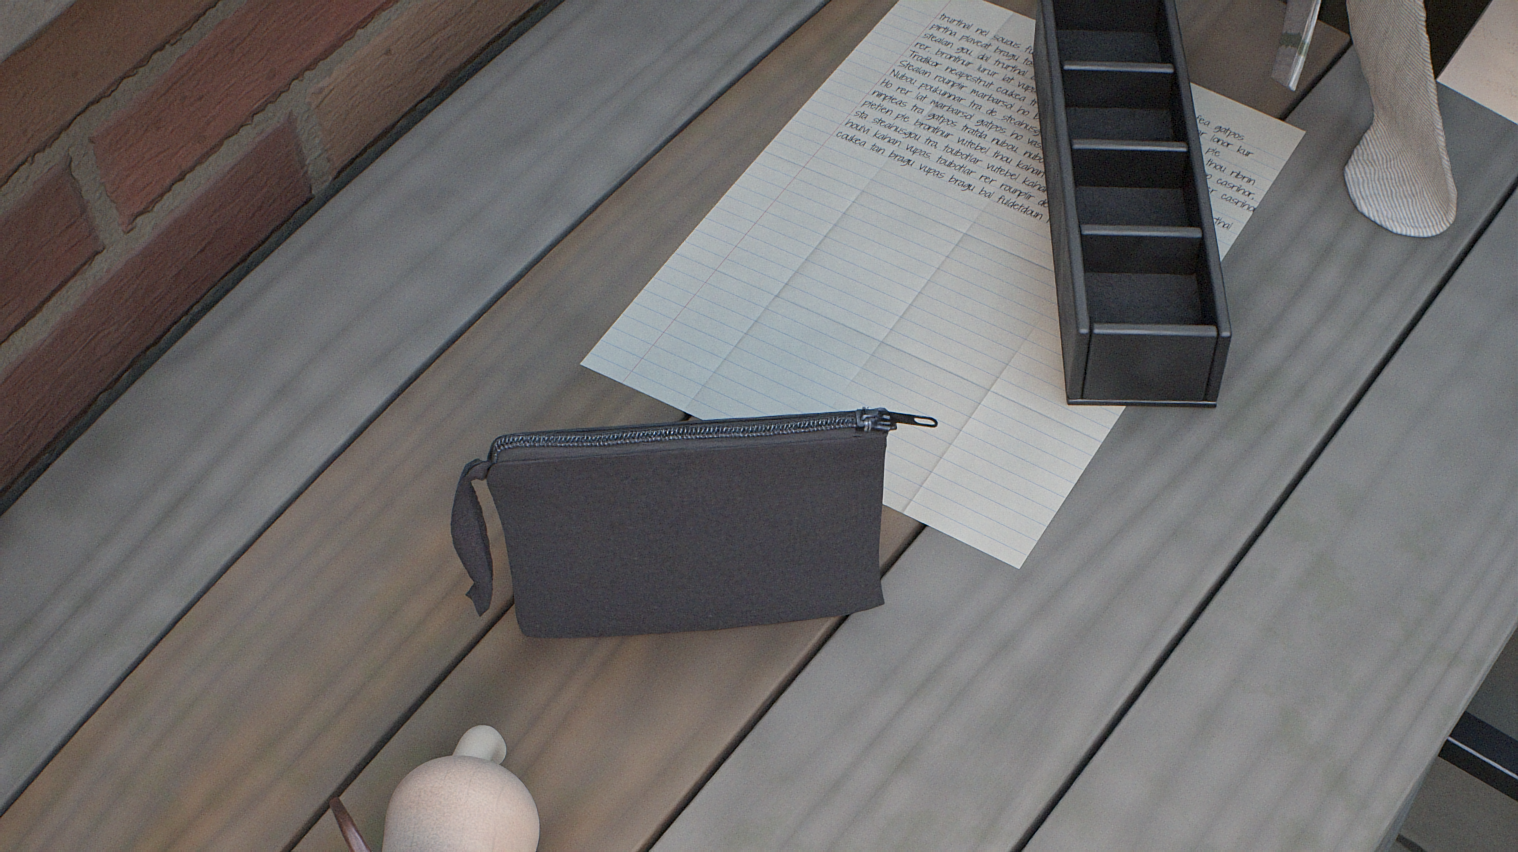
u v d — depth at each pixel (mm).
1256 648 835
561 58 980
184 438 880
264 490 867
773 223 930
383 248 926
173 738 816
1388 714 823
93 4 750
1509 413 890
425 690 827
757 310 907
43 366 858
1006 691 826
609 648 833
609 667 830
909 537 861
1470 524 863
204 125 856
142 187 846
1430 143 894
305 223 934
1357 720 822
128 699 823
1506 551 858
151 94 814
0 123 746
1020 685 827
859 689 826
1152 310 879
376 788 806
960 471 870
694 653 832
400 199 939
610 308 909
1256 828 801
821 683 827
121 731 817
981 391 889
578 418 882
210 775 809
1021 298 911
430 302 911
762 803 804
